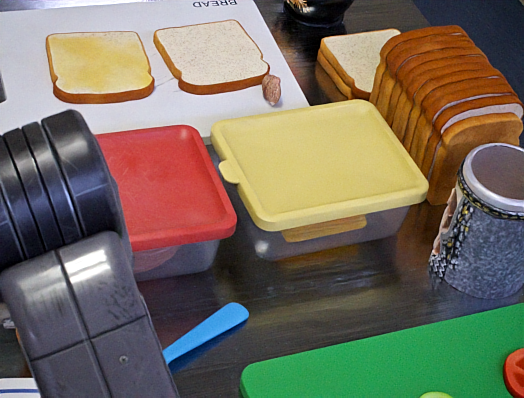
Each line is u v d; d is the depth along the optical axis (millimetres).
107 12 1360
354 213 1088
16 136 554
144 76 1257
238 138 1142
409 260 1137
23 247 543
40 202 539
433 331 1056
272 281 1093
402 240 1157
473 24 3176
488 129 1159
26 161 542
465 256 1089
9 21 1322
